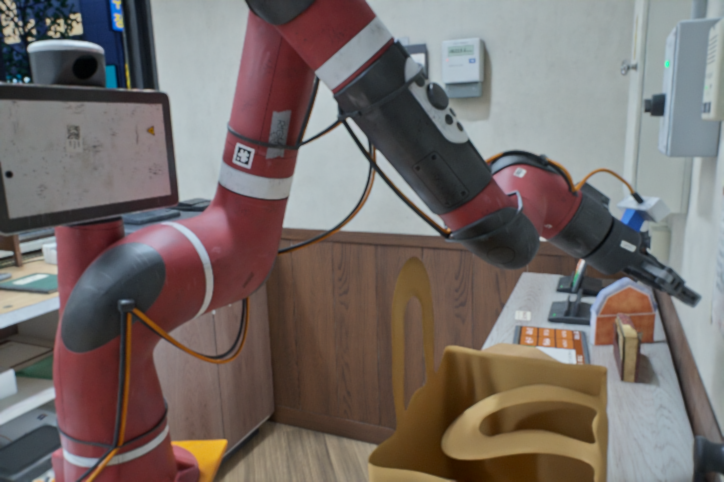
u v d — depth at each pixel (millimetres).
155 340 694
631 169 1154
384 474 492
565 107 1838
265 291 2375
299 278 2401
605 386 656
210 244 719
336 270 2319
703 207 962
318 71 574
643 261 746
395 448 564
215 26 2317
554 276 1859
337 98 583
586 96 1806
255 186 760
